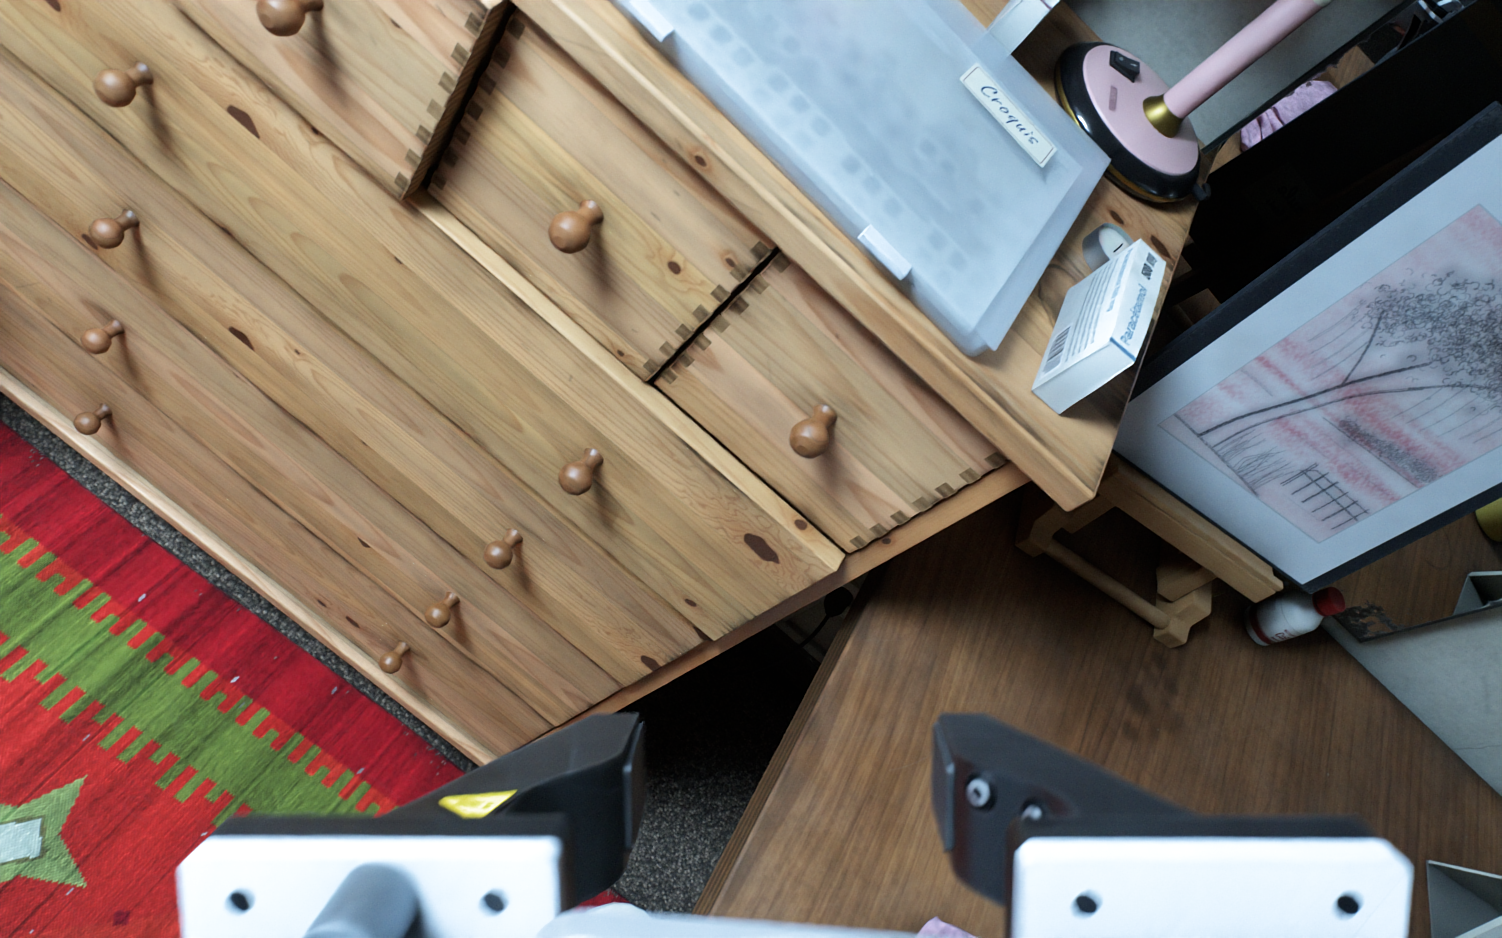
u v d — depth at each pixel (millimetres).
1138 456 888
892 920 727
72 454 1275
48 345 1103
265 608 1314
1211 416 847
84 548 1238
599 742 185
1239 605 1075
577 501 836
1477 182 687
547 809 169
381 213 718
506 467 865
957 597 882
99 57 742
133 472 1216
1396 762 1101
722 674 1602
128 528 1269
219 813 1197
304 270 797
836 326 628
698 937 108
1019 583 926
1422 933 1008
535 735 1199
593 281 686
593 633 978
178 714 1216
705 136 565
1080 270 695
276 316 871
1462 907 1054
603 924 109
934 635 852
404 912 121
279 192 751
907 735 797
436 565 1035
